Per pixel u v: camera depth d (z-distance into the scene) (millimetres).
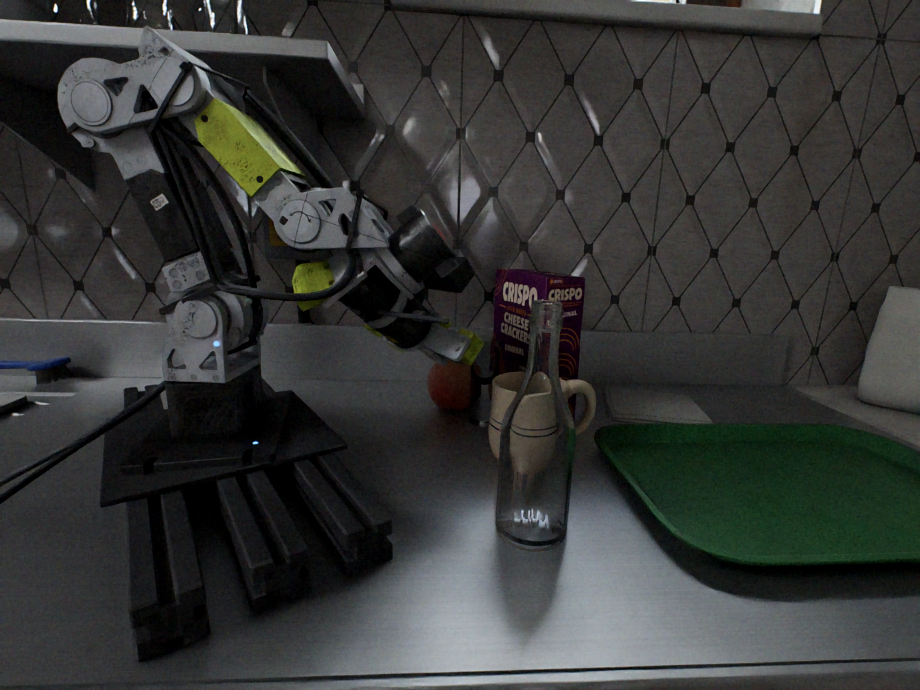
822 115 810
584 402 777
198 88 395
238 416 473
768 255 862
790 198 840
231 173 416
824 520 454
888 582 379
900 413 777
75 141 718
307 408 581
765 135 811
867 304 897
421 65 751
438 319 450
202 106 407
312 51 500
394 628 318
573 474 536
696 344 877
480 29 745
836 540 424
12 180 752
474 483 509
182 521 359
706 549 377
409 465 544
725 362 889
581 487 509
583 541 417
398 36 740
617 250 842
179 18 715
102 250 786
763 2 906
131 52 502
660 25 752
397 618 326
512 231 822
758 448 612
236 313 451
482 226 817
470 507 464
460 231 816
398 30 738
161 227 430
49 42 484
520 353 686
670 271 857
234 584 352
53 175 754
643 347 872
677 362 883
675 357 880
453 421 678
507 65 759
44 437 582
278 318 831
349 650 300
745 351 887
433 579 365
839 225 857
